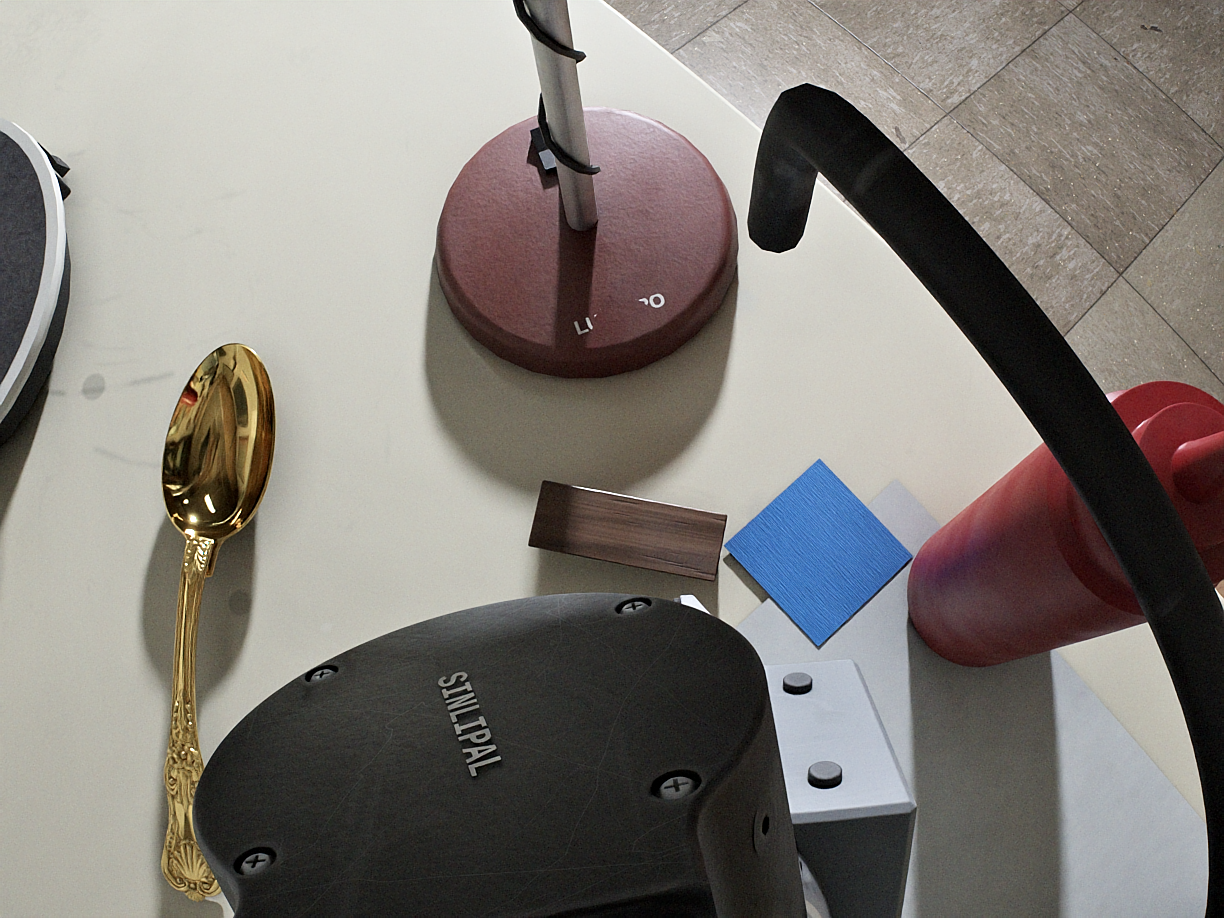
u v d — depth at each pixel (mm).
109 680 379
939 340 395
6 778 370
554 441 394
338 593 383
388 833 83
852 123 73
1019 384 69
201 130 448
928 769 349
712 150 424
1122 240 1201
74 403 414
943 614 322
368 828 85
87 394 414
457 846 80
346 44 455
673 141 408
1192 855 328
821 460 383
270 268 424
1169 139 1238
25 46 478
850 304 401
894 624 365
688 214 397
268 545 390
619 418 395
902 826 164
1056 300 1184
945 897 335
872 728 188
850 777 173
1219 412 207
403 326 411
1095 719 348
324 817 87
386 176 432
